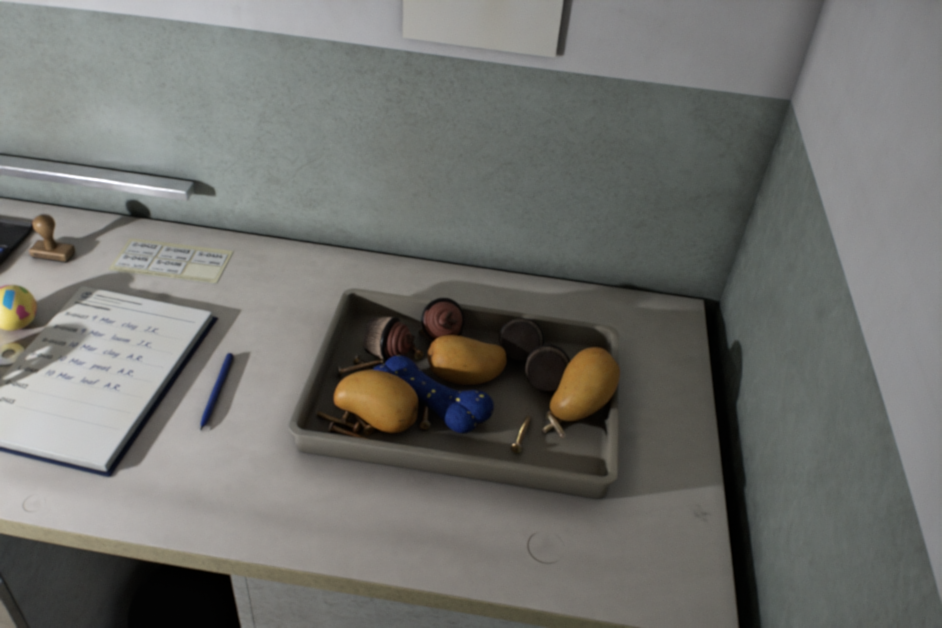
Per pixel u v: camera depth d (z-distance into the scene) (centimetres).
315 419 112.2
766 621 94.6
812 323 94.0
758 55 112.5
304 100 125.9
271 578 97.6
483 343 118.4
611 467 104.6
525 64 117.6
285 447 108.9
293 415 107.1
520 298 134.9
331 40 119.2
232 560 96.4
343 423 110.9
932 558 60.9
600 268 138.2
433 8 113.4
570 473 103.4
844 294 85.9
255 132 130.6
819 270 94.3
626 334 130.3
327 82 123.5
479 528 101.9
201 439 108.9
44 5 121.5
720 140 121.0
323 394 115.7
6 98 132.7
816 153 101.4
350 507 102.8
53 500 100.4
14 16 123.3
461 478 107.2
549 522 103.3
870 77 87.3
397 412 107.7
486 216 134.7
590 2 111.0
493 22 113.5
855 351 81.0
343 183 134.4
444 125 125.3
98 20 122.0
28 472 103.1
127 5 120.0
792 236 105.9
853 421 79.0
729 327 130.4
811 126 104.9
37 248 132.5
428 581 96.1
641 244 134.1
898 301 73.2
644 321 133.0
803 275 99.5
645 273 137.7
